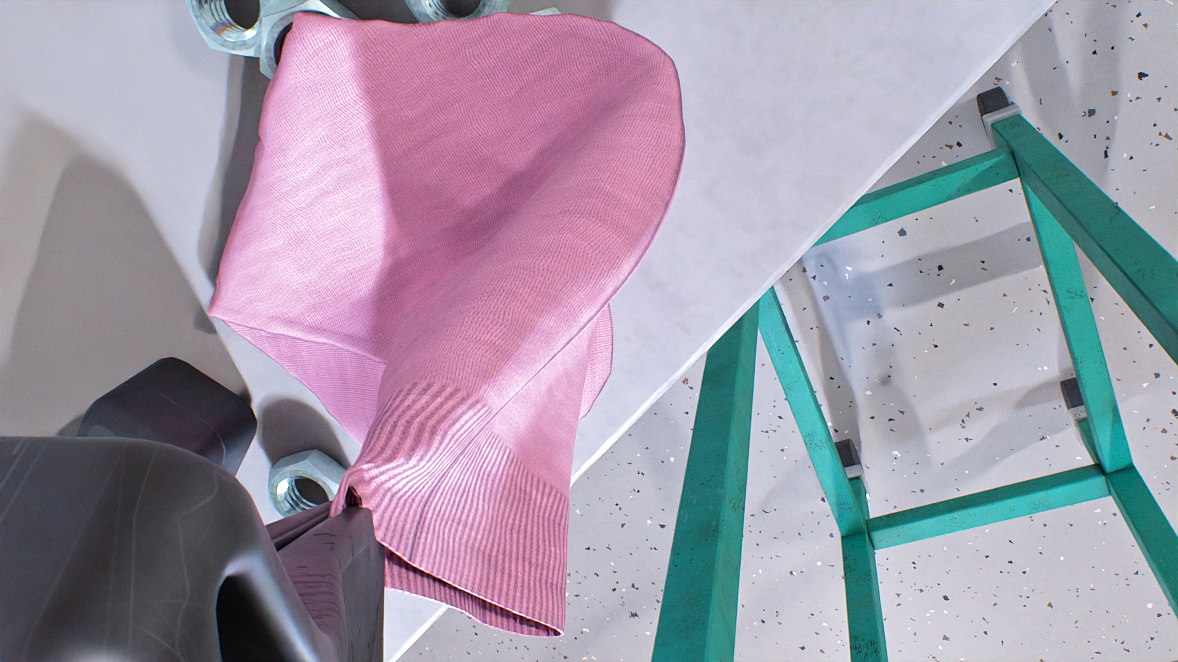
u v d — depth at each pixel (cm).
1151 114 103.7
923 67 22.0
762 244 24.4
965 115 107.3
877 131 22.7
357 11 23.9
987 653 136.1
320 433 29.4
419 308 20.4
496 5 22.2
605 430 27.5
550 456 21.3
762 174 23.7
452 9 23.4
